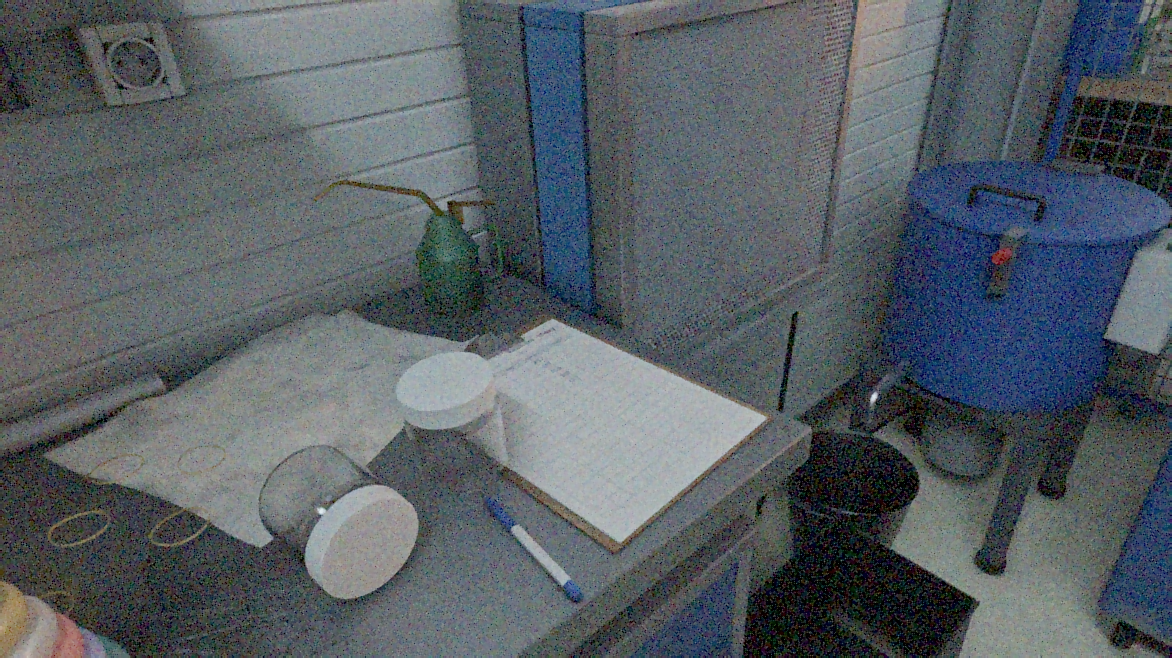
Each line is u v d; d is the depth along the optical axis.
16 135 0.673
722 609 0.795
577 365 0.789
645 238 0.951
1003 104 1.817
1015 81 1.780
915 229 1.480
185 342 0.834
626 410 0.716
